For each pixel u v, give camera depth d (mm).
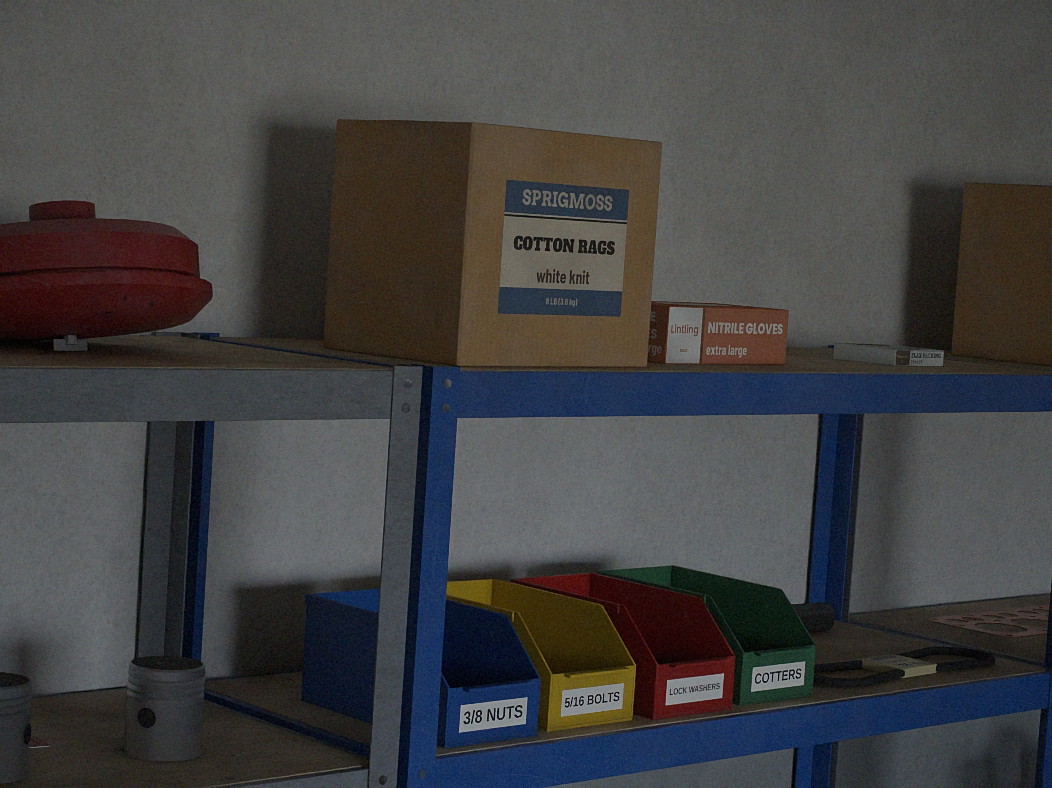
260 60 2830
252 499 2886
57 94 2646
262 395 2308
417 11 2987
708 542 3457
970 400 3088
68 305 2255
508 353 2594
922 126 3700
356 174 2666
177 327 2787
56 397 2150
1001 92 3830
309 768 2429
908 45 3657
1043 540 4035
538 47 3133
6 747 2284
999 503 3938
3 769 2284
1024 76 3868
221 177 2808
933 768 3886
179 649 2779
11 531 2662
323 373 2356
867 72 3597
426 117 3014
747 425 3490
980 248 3543
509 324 2590
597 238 2675
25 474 2667
